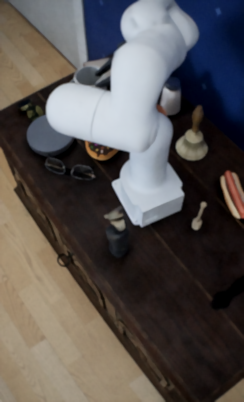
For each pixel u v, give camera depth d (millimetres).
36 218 1423
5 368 1274
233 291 891
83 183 1034
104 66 876
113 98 562
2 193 1605
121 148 605
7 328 1343
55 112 598
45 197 1014
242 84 1017
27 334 1334
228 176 996
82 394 1237
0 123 1134
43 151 1046
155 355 833
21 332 1337
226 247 947
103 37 1517
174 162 1064
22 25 2137
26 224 1538
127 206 977
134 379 1262
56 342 1322
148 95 545
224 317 865
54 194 1018
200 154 1063
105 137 593
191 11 1016
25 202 1456
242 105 1065
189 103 1165
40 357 1296
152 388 1247
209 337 844
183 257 936
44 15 1900
